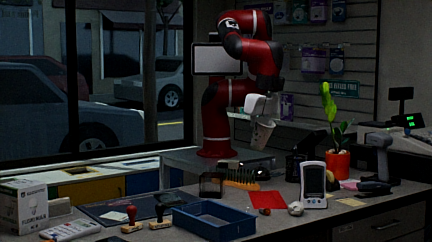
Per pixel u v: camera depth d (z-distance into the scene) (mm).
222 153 2626
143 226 1585
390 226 1878
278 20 3378
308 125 3090
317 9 3128
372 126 2323
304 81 3318
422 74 2685
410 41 2725
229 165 2039
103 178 3110
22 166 3175
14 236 1497
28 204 1509
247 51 1921
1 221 1538
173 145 3816
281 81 1971
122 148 3570
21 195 1488
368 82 2926
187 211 1643
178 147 3824
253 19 2278
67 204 1688
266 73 1947
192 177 3885
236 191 1983
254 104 1917
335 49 3033
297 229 1595
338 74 3049
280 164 3557
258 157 2625
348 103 3045
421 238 2079
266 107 2002
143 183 3263
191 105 3877
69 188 2975
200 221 1486
